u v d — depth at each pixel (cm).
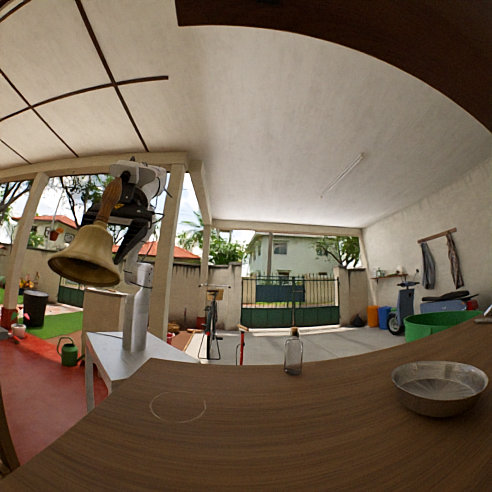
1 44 53.4
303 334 355.6
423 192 256.4
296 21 13.3
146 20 81.8
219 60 116.6
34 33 61.9
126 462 9.4
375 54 14.4
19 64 79.6
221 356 236.7
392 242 358.0
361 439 11.8
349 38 13.6
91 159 225.1
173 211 205.1
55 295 395.4
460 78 11.2
